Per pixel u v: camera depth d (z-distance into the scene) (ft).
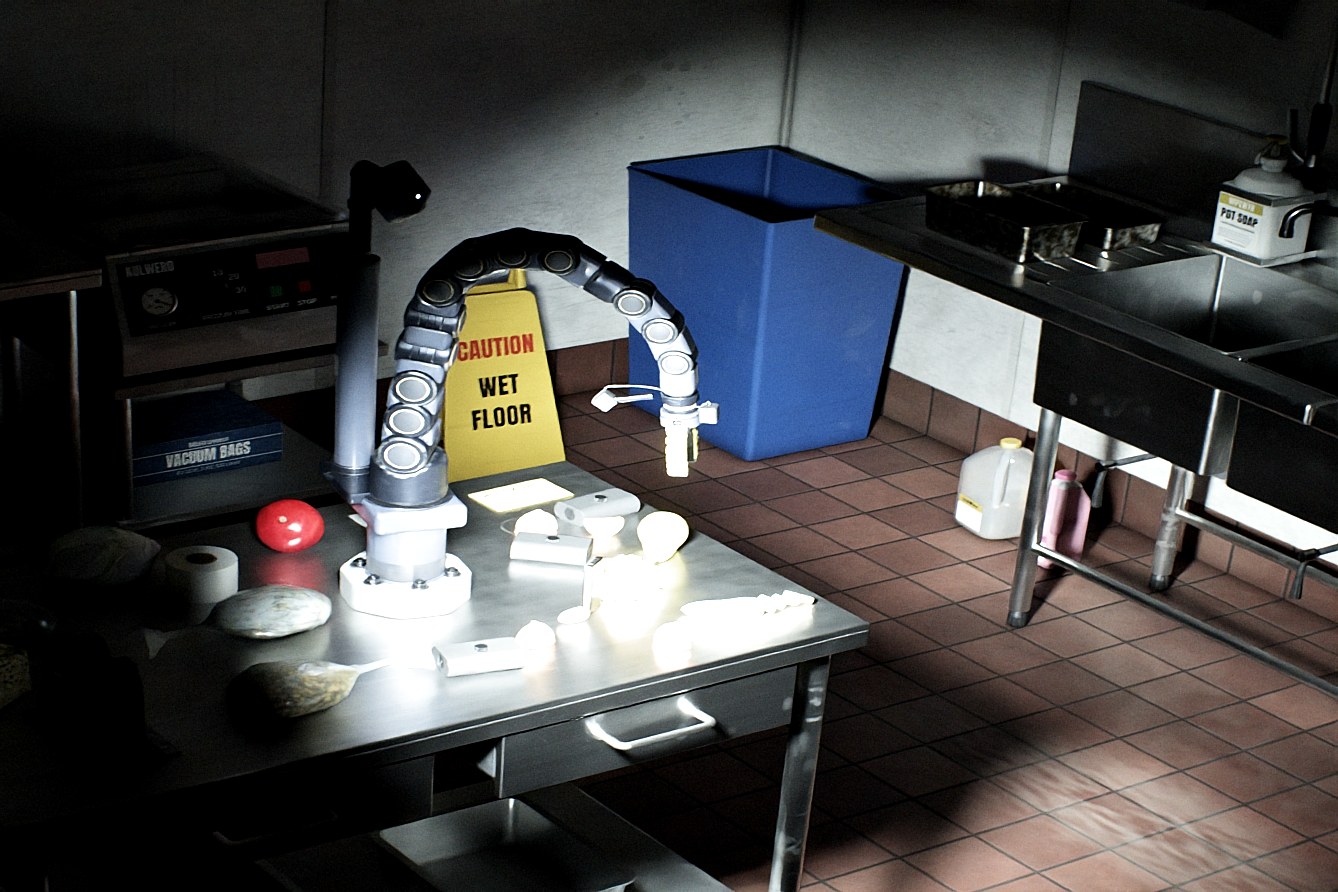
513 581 12.688
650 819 15.840
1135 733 17.157
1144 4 18.753
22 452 19.044
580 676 11.814
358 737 11.182
